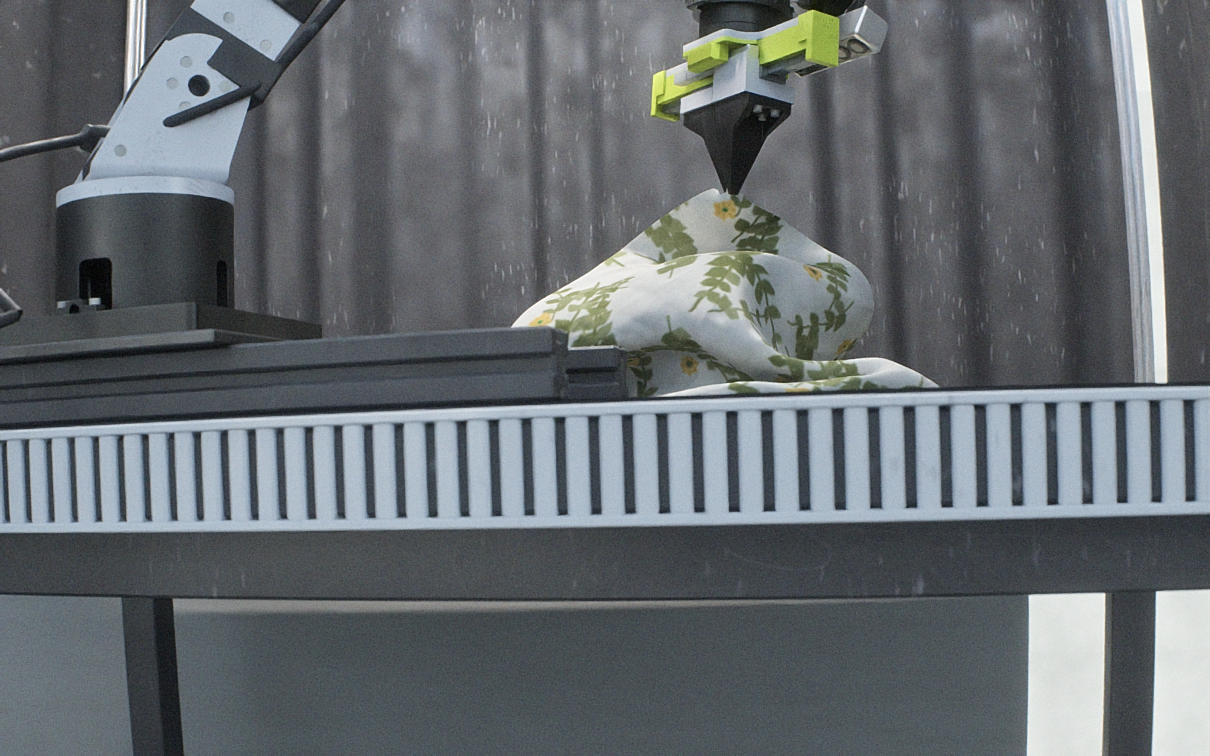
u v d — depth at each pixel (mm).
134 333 558
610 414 463
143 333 557
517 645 1645
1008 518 435
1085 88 1351
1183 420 424
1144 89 1699
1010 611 1506
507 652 1648
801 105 1405
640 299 793
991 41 1367
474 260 1499
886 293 1394
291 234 1555
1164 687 1726
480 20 1482
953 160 1374
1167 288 1279
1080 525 468
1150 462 427
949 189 1375
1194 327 1214
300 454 490
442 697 1670
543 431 469
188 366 545
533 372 513
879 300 1396
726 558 497
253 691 1733
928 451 440
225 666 1741
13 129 1348
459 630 1661
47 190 1412
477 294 1499
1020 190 1363
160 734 1527
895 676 1540
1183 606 1717
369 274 1532
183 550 546
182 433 500
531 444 473
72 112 1478
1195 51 1060
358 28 1527
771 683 1574
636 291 801
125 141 595
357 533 528
